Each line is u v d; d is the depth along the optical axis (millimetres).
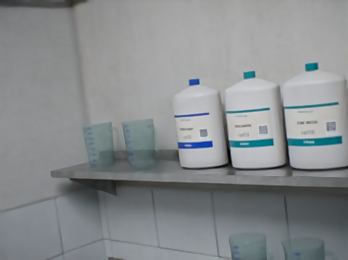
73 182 1916
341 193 1327
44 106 1843
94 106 1933
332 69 1300
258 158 1285
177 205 1717
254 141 1284
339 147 1160
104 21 1836
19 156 1765
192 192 1666
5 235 1716
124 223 1907
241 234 1557
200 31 1560
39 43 1839
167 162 1624
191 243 1698
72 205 1909
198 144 1405
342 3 1260
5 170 1726
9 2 1762
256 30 1431
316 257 1399
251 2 1430
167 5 1633
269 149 1275
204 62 1565
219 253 1624
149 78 1726
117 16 1789
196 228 1674
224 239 1603
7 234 1721
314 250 1400
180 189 1696
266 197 1481
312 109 1167
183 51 1614
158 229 1792
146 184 1802
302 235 1419
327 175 1114
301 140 1195
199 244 1675
